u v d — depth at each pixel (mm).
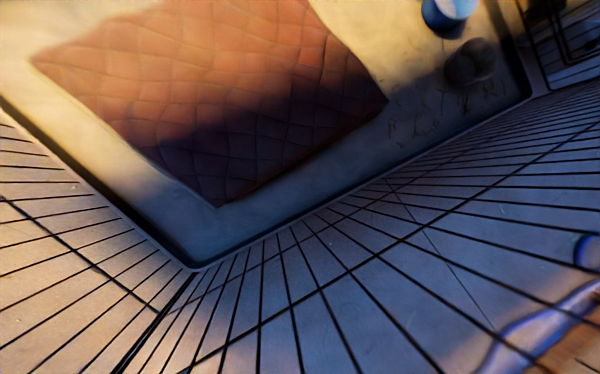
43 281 339
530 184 598
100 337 370
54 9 291
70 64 240
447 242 546
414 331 556
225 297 417
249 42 285
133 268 370
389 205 487
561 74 574
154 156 268
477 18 466
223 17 273
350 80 324
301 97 299
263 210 399
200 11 265
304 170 410
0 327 332
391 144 451
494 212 576
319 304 473
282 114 301
